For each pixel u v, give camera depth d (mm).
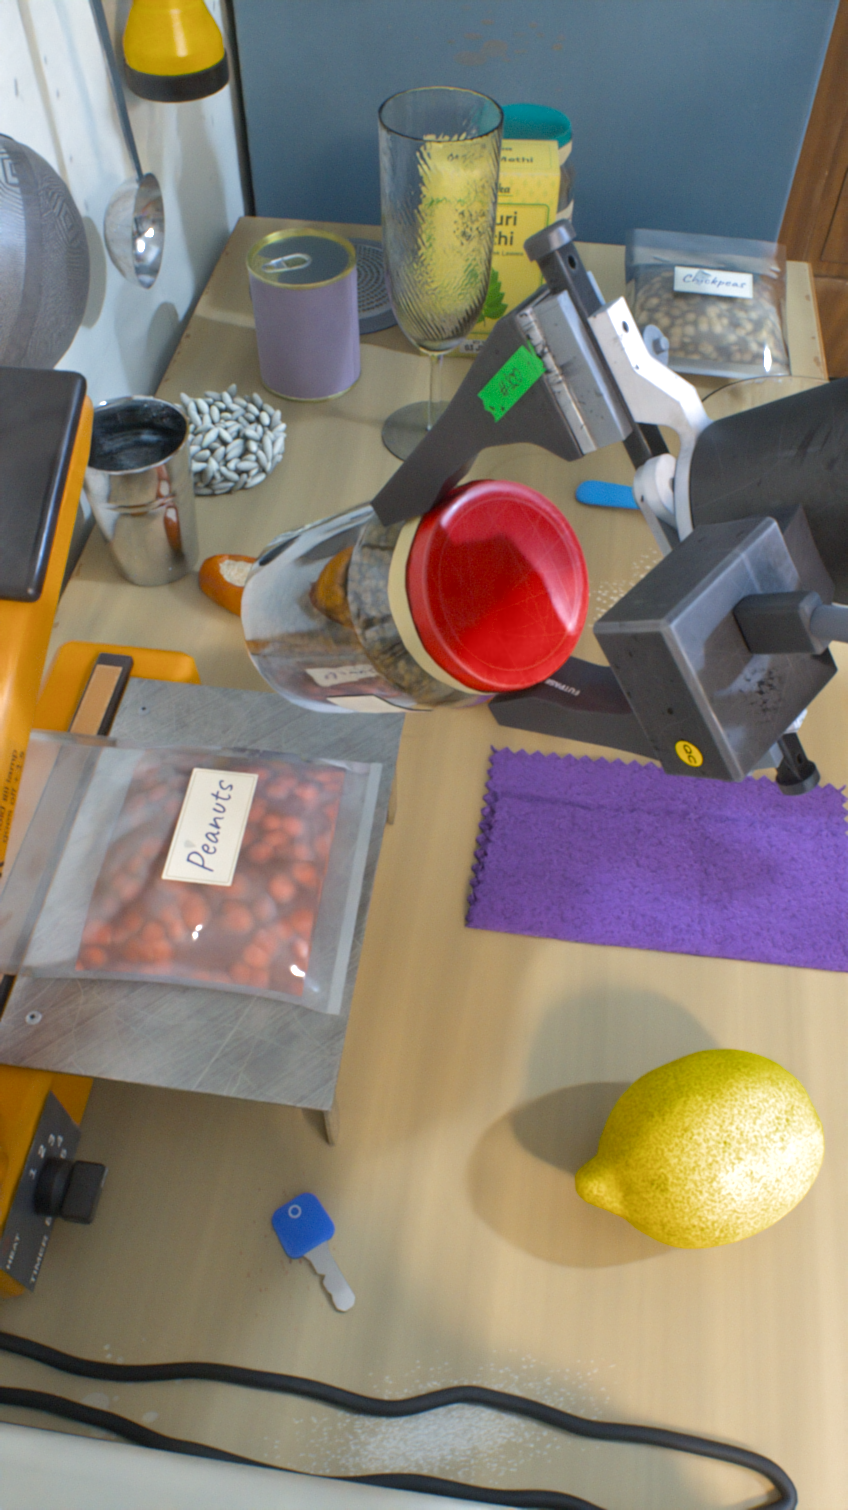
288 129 946
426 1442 423
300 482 752
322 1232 467
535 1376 437
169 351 866
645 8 836
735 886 564
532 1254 464
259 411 773
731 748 236
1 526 413
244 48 898
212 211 928
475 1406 431
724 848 577
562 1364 440
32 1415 427
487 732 627
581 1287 457
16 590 407
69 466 423
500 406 302
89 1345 442
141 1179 481
